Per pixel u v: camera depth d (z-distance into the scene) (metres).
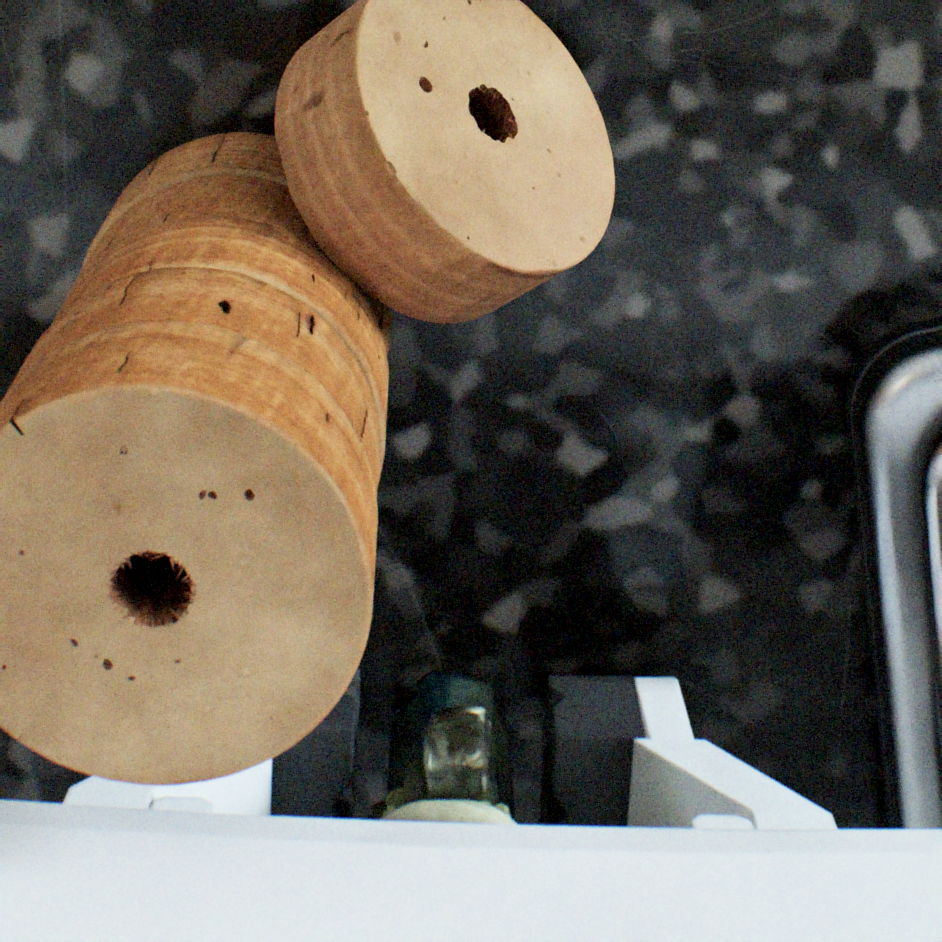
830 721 0.198
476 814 0.157
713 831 0.138
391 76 0.148
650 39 0.176
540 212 0.154
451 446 0.185
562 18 0.175
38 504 0.114
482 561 0.189
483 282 0.149
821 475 0.190
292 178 0.150
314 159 0.148
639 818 0.169
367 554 0.117
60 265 0.176
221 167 0.162
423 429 0.184
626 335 0.184
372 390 0.141
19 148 0.173
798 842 0.136
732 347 0.185
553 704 0.181
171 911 0.120
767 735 0.198
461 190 0.148
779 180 0.181
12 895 0.120
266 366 0.122
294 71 0.155
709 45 0.177
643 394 0.186
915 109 0.181
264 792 0.167
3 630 0.116
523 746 0.195
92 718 0.118
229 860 0.127
